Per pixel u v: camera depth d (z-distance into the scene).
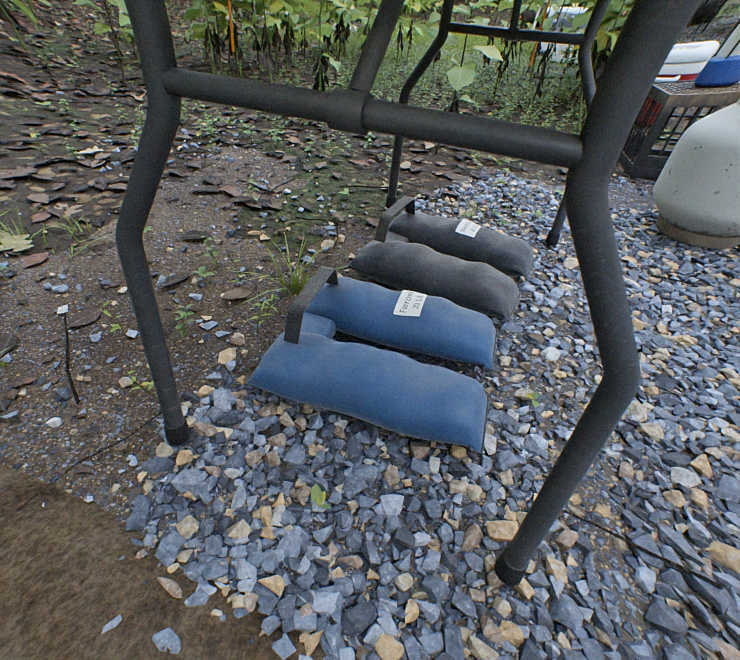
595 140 0.252
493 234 1.069
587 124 0.254
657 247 1.277
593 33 0.960
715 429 0.745
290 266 0.984
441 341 0.770
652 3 0.220
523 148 0.270
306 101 0.304
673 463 0.678
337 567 0.520
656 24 0.221
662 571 0.556
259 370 0.683
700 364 0.858
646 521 0.604
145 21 0.313
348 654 0.454
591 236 0.280
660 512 0.614
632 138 1.852
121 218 0.427
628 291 1.072
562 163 0.268
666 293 1.076
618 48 0.232
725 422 0.753
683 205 1.242
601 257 0.286
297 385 0.665
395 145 1.238
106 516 0.555
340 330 0.828
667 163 1.302
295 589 0.500
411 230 1.092
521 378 0.795
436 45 1.070
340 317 0.806
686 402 0.784
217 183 1.400
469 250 1.047
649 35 0.223
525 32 0.999
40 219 1.140
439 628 0.485
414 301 0.808
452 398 0.635
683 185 1.233
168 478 0.596
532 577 0.528
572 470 0.391
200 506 0.572
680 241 1.317
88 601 0.475
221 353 0.788
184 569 0.510
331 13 3.519
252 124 1.948
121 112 1.817
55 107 1.914
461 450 0.669
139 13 0.310
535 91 2.604
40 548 0.513
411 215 1.121
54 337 0.798
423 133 0.287
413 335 0.776
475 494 0.610
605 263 0.287
